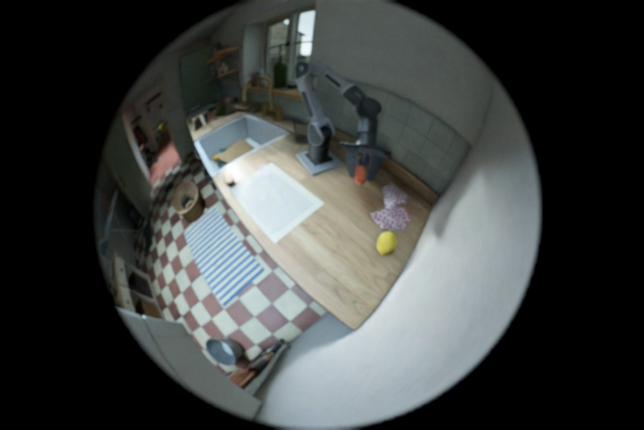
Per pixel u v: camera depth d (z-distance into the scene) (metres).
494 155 0.131
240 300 1.064
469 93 0.166
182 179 1.798
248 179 0.598
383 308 0.331
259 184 0.586
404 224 0.521
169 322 0.126
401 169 0.628
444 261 0.223
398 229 0.511
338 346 0.306
